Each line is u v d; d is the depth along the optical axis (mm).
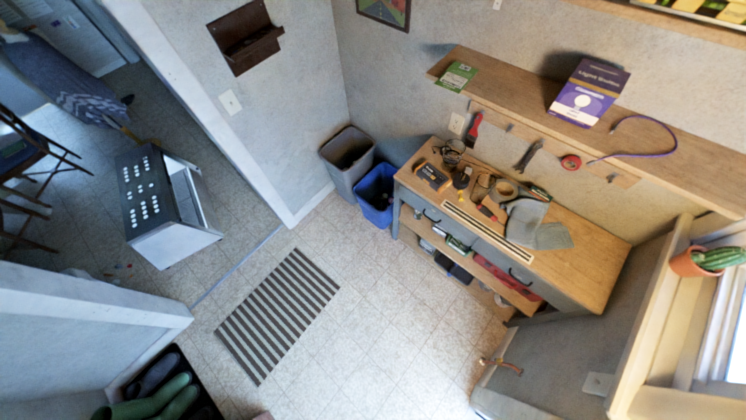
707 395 526
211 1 956
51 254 2228
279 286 1973
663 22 496
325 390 1640
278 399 1632
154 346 1739
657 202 929
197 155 2689
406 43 1187
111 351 1506
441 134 1437
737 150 706
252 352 1766
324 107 1716
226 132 1269
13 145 2202
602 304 985
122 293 1476
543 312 1308
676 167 692
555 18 774
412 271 1973
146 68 3528
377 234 2138
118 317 1391
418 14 1054
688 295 761
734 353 623
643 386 655
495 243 1127
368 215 2083
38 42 1853
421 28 1087
